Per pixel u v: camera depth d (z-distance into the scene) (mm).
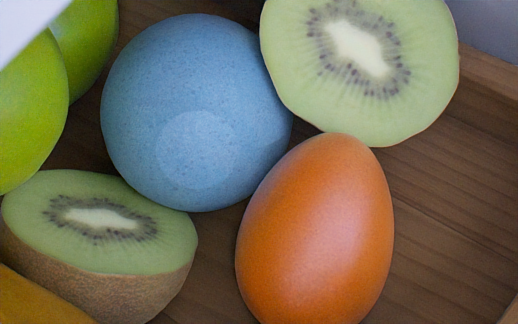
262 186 334
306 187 322
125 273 331
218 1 444
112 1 405
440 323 337
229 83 342
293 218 320
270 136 348
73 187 363
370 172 327
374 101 342
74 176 369
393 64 342
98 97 431
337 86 344
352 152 329
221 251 373
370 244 320
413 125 340
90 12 392
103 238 343
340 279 317
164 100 340
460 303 340
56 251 331
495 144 372
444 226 357
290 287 317
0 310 296
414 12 342
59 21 384
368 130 342
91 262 331
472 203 360
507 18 375
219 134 338
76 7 389
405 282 349
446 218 359
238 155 341
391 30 343
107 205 359
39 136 330
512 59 389
